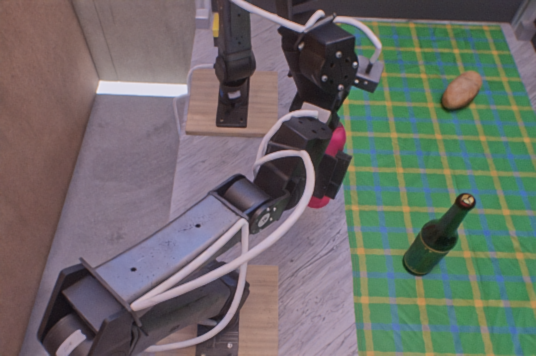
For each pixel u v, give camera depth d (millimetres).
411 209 933
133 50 2084
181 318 561
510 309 828
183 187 949
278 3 585
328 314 816
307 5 1223
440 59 1172
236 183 531
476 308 828
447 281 854
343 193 951
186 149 1001
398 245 890
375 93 1103
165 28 1976
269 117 1036
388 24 1240
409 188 961
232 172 972
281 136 535
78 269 434
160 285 424
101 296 440
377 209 931
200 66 988
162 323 528
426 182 970
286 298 829
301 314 815
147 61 2136
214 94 1068
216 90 1075
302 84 656
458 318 817
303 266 863
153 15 1922
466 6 1215
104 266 444
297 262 867
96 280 449
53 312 449
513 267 872
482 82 1132
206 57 1155
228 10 813
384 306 825
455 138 1036
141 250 467
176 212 917
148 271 452
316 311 818
